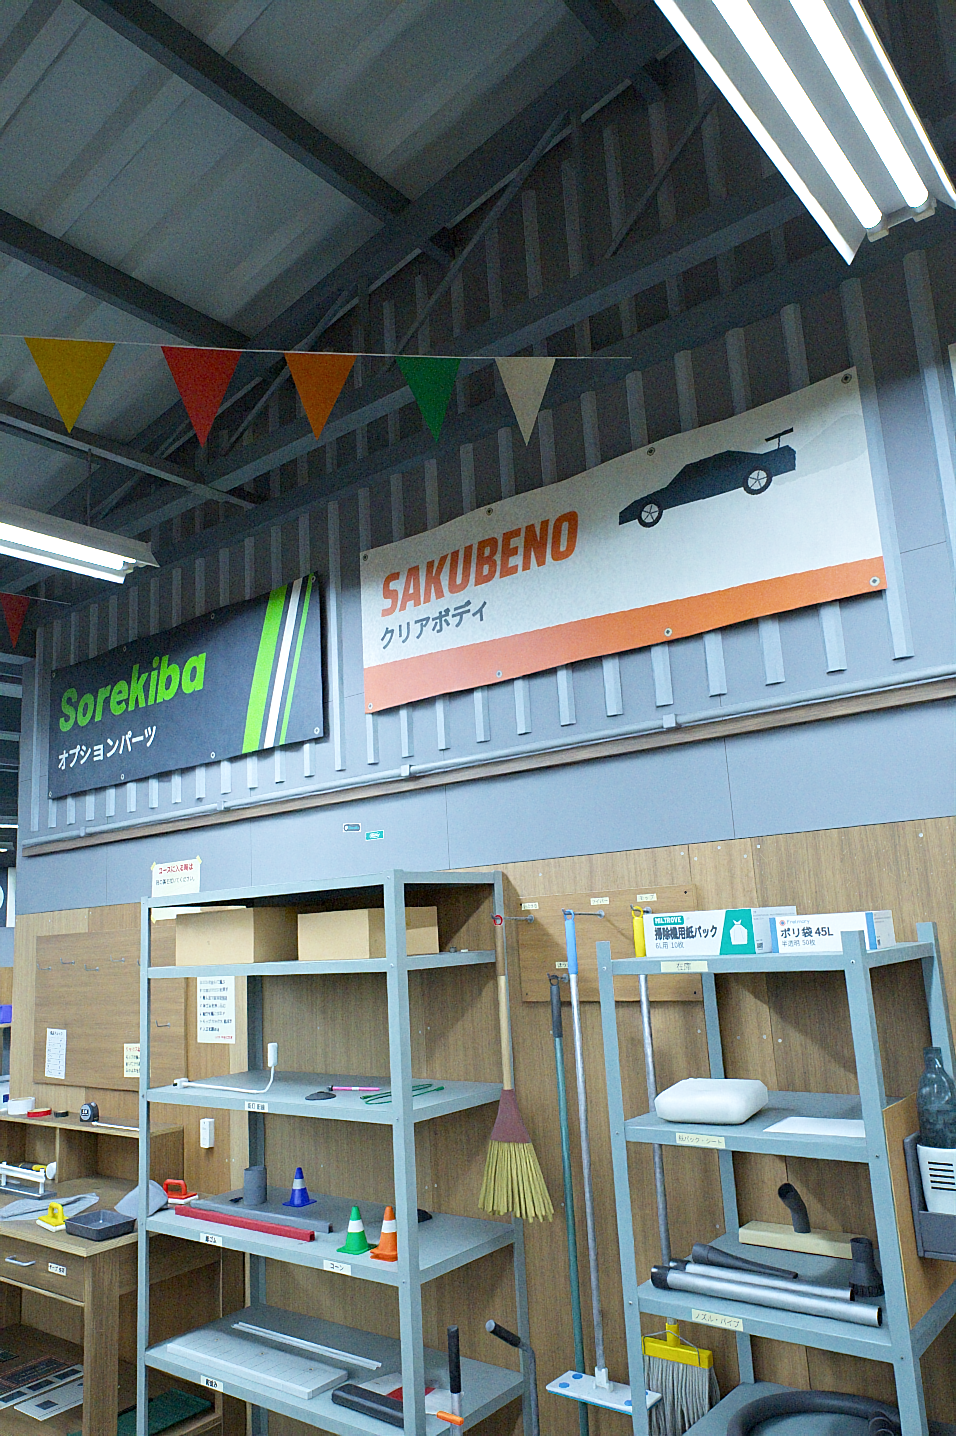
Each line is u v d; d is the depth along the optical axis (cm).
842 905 230.5
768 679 246.4
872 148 170.6
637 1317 196.2
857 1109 206.4
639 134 292.0
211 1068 360.0
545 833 283.3
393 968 252.3
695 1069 247.6
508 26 272.1
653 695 267.2
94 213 305.6
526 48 275.7
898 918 222.6
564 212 305.9
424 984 303.9
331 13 261.2
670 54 288.5
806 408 246.8
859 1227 220.1
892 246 235.4
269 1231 278.3
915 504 231.0
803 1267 207.5
